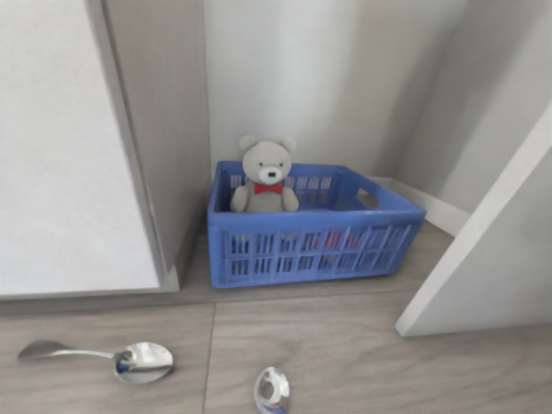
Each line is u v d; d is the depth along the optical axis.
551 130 0.162
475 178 0.546
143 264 0.233
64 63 0.137
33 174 0.170
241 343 0.276
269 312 0.321
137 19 0.180
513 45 0.475
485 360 0.282
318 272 0.375
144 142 0.198
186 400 0.219
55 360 0.242
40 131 0.155
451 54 0.613
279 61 0.587
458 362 0.277
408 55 0.622
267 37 0.556
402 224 0.338
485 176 0.524
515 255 0.233
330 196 0.632
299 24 0.551
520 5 0.464
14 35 0.128
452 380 0.257
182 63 0.328
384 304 0.353
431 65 0.644
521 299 0.290
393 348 0.287
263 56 0.576
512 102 0.475
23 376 0.226
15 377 0.225
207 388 0.230
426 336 0.307
